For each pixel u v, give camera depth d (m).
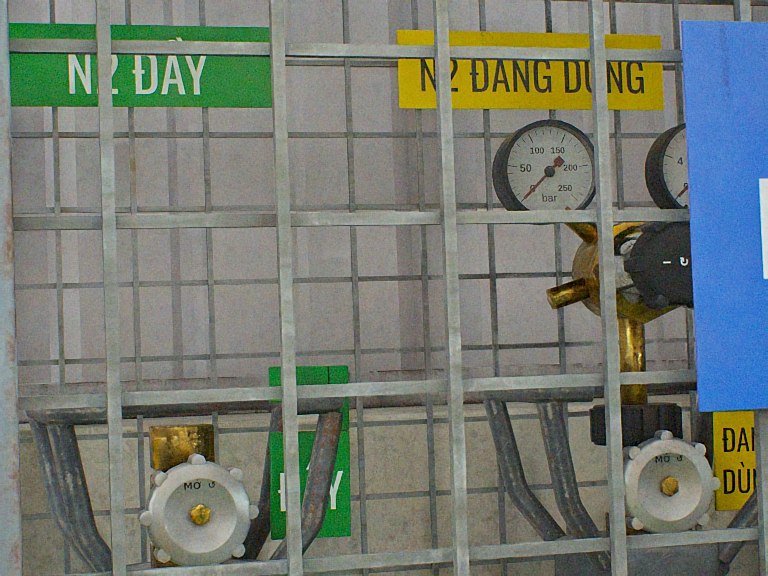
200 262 1.303
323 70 1.337
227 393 0.462
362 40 1.347
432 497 1.118
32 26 1.059
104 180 0.453
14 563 0.432
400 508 1.165
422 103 1.126
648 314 0.975
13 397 0.435
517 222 0.488
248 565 0.461
